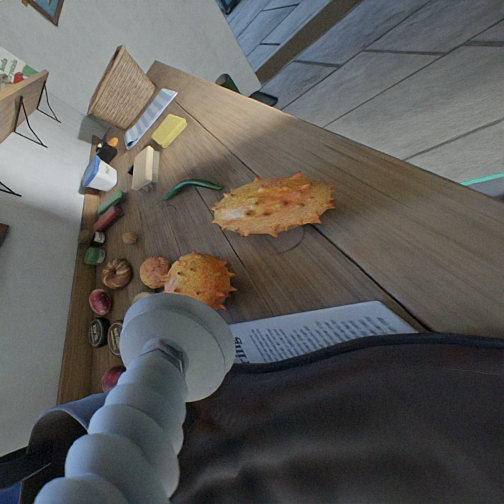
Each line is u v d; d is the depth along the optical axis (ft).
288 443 0.306
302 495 0.267
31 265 1.594
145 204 1.600
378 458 0.279
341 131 3.000
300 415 0.330
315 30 4.038
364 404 0.316
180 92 1.864
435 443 0.265
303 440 0.308
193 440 0.311
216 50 3.968
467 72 2.213
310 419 0.322
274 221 0.549
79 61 3.955
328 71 3.511
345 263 0.539
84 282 1.733
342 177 0.615
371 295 0.482
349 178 0.600
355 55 3.261
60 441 0.432
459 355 0.309
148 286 1.182
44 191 2.248
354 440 0.294
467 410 0.265
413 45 2.685
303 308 0.575
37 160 2.541
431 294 0.417
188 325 0.185
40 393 1.138
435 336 0.352
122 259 1.456
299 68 4.025
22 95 2.275
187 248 1.038
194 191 1.164
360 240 0.532
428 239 0.445
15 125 2.511
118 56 2.114
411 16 2.826
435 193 0.461
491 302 0.364
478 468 0.242
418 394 0.297
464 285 0.391
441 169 2.109
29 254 1.644
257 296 0.684
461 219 0.421
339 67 3.400
